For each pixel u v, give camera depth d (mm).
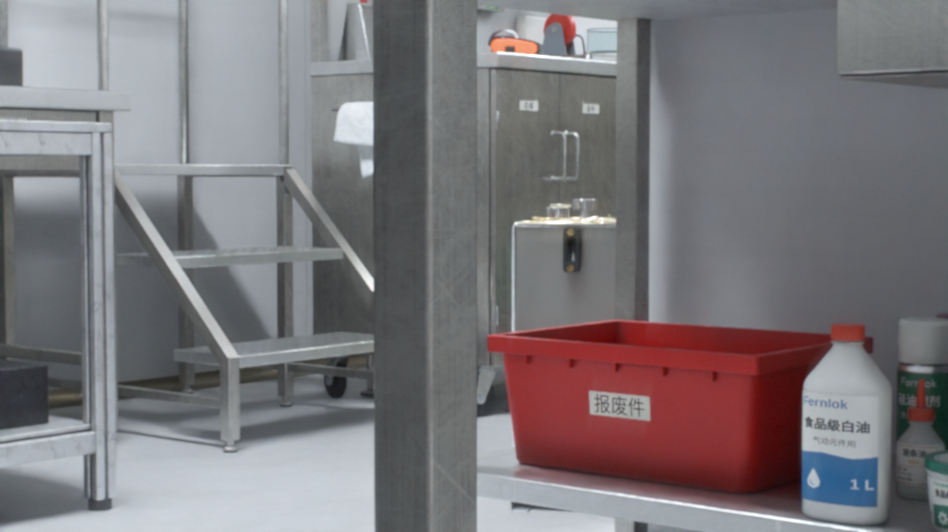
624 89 2492
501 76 3900
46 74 4116
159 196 4404
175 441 3622
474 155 821
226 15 4562
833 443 1818
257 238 4682
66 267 4183
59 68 4145
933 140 2268
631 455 2071
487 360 3934
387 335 817
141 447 3544
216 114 4547
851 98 2341
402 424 814
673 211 2535
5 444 2734
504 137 3917
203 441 3622
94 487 2872
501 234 3922
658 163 2548
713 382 1980
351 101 4174
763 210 2437
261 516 2833
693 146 2508
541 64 3997
